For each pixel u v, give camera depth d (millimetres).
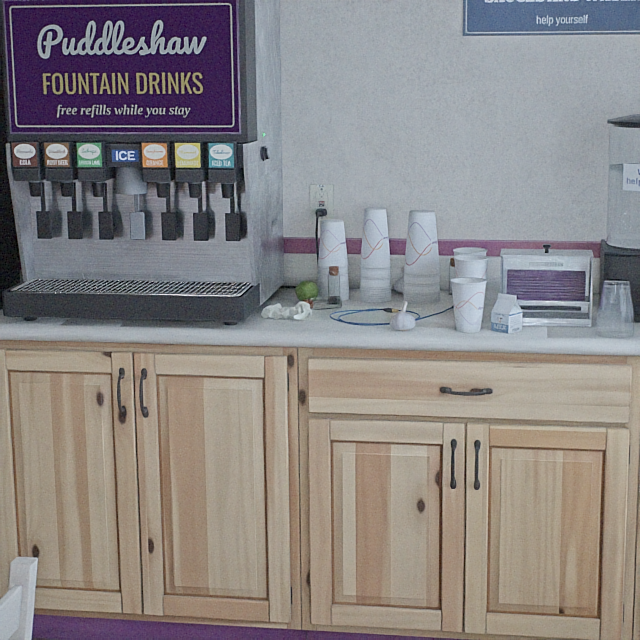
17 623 2039
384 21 3887
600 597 3471
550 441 3399
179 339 3477
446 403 3421
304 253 4039
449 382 3409
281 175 3920
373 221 3782
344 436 3480
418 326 3491
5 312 3556
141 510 3607
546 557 3462
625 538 3422
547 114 3869
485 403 3405
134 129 3493
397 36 3890
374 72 3920
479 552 3485
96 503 3624
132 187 3536
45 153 3517
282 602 3597
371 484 3495
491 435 3420
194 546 3605
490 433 3419
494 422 3433
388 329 3459
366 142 3964
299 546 3581
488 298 3850
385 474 3484
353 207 4008
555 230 3930
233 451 3535
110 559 3655
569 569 3459
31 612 2064
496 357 3399
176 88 3455
